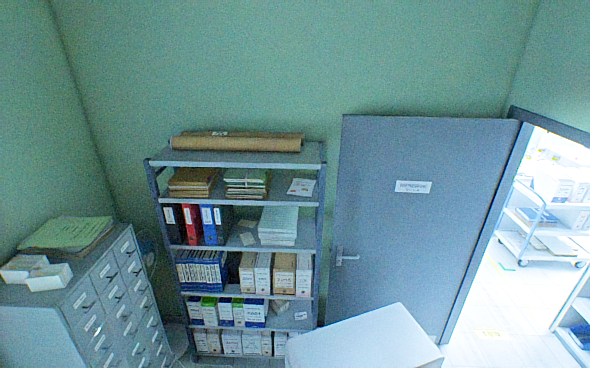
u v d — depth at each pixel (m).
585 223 3.119
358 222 1.958
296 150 1.631
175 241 1.819
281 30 1.574
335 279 2.216
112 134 1.897
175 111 1.807
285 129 1.829
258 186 1.627
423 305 2.251
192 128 1.854
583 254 3.313
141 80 1.729
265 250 1.812
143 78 1.724
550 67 1.389
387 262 2.091
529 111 1.506
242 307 2.067
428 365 1.571
